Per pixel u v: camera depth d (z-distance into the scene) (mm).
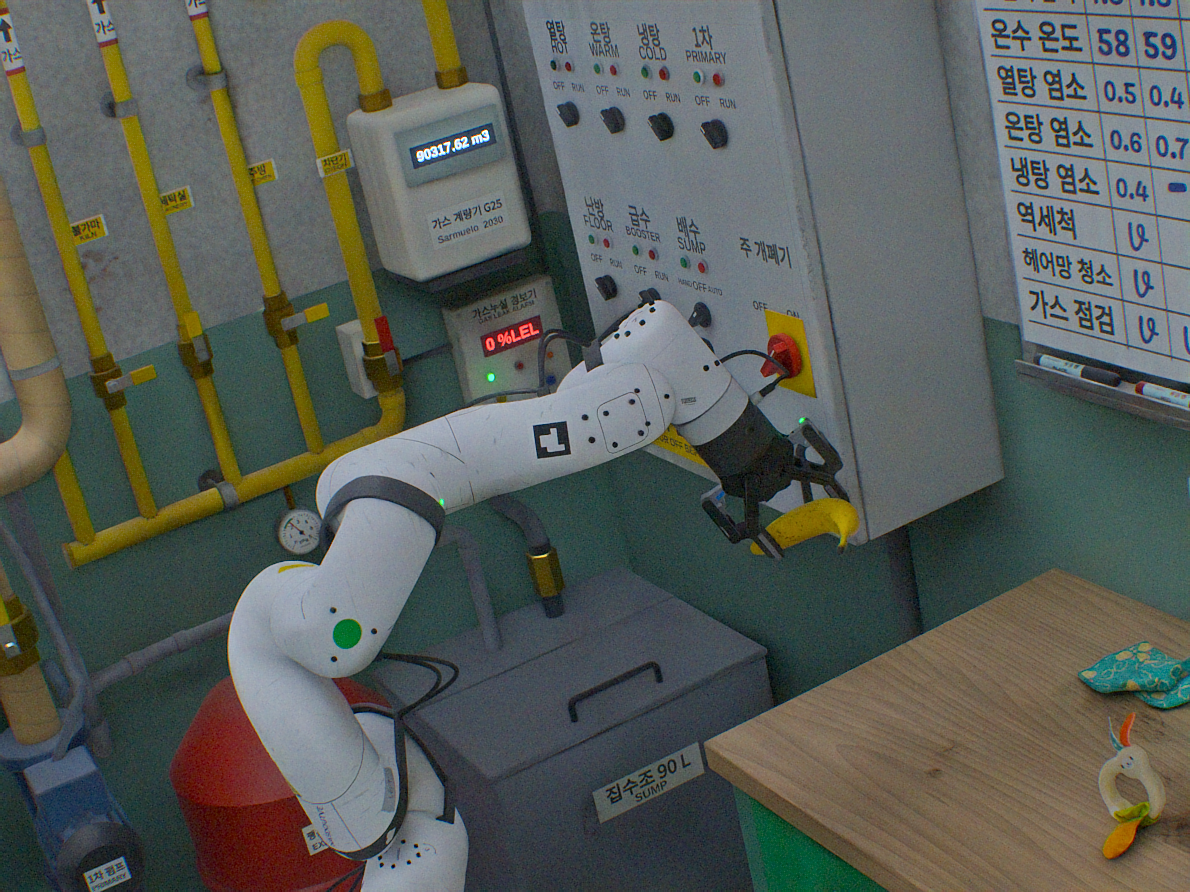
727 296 2241
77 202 2785
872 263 2094
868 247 2086
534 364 3194
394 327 3100
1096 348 2005
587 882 2880
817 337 2089
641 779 2881
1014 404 2202
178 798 2820
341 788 1582
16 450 2038
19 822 2970
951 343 2180
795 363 2126
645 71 2203
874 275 2099
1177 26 1712
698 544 3150
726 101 2075
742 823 2069
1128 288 1921
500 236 2938
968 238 2155
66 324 2822
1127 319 1941
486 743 2844
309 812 1603
